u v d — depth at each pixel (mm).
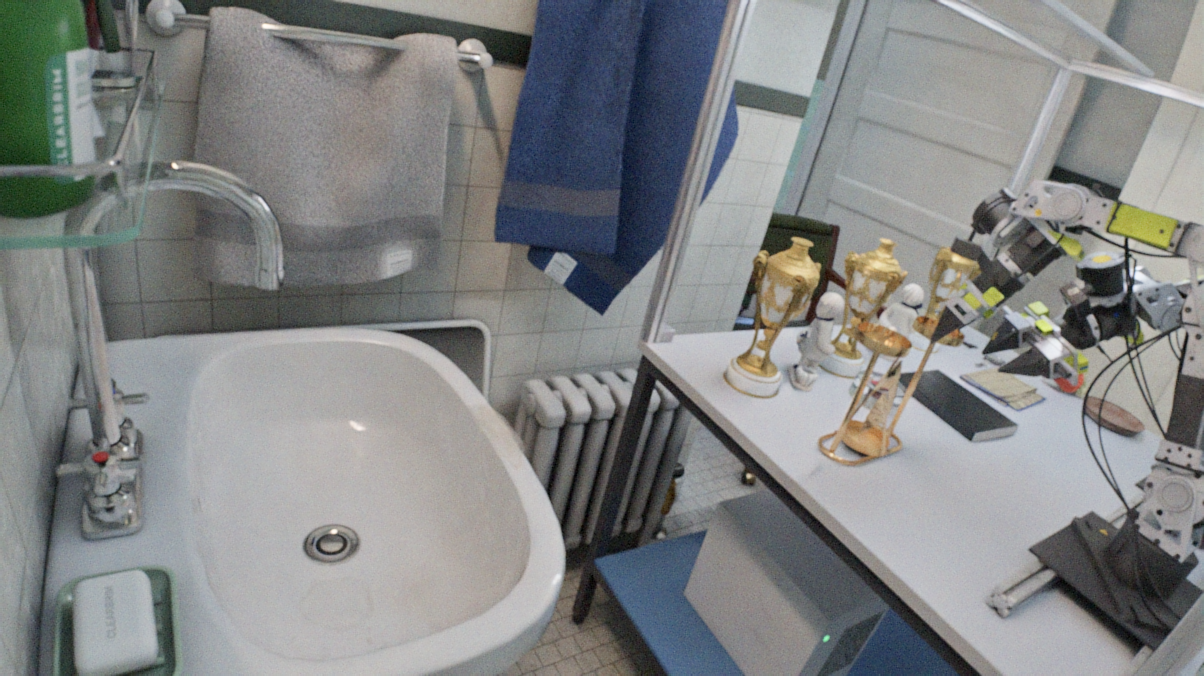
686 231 1108
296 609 651
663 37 1124
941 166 2250
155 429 644
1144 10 1819
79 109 277
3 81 239
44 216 280
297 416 891
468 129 1126
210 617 475
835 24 4784
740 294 1731
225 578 643
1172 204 1470
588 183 1138
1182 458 707
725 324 1760
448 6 1007
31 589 422
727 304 1723
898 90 2353
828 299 1140
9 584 373
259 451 839
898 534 839
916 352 1476
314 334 888
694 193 1082
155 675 415
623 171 1234
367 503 814
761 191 1581
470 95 1098
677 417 1579
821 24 1420
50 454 540
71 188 284
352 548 743
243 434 837
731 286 1696
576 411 1365
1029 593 734
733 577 1251
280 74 864
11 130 250
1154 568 729
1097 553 807
